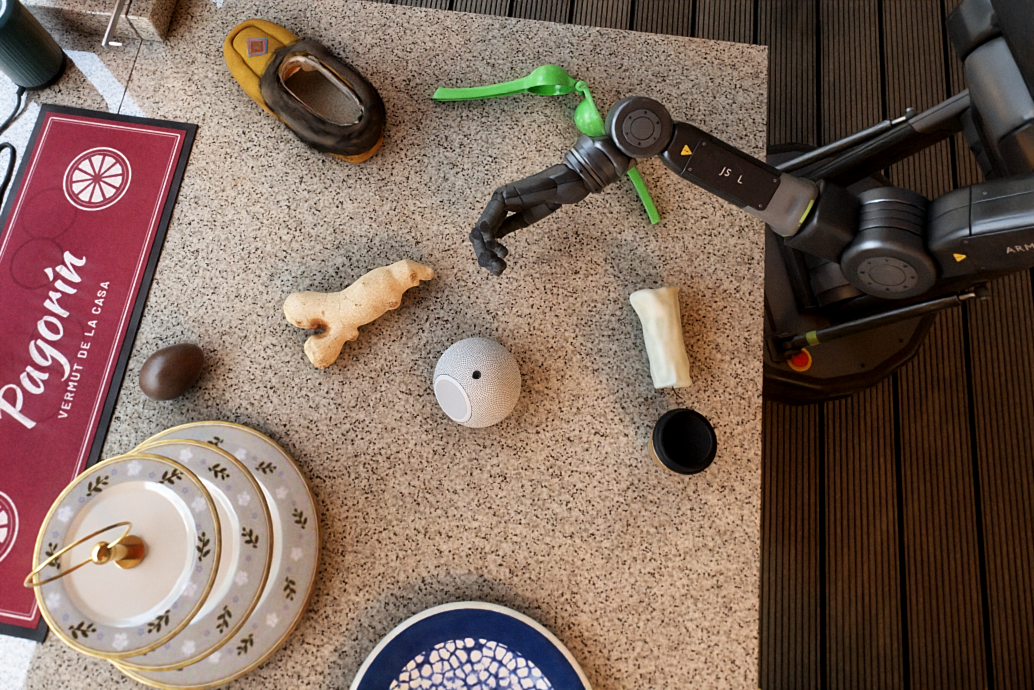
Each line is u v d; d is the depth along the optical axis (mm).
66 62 1252
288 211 1155
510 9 2375
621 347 1074
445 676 935
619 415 1044
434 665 936
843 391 1716
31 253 1139
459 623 940
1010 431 1902
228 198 1165
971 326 1991
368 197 1159
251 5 1279
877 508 1850
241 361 1082
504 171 1167
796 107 2212
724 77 1211
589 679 940
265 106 1189
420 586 980
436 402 1056
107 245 1140
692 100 1199
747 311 1086
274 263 1128
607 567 981
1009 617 1766
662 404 1047
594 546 990
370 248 1132
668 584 973
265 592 969
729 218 1133
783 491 1870
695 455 925
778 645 1759
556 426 1041
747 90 1202
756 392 1049
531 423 1043
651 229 1131
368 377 1069
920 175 2132
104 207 1160
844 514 1847
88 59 1252
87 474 813
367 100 1112
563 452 1030
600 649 951
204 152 1191
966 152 2150
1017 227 869
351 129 1102
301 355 1082
